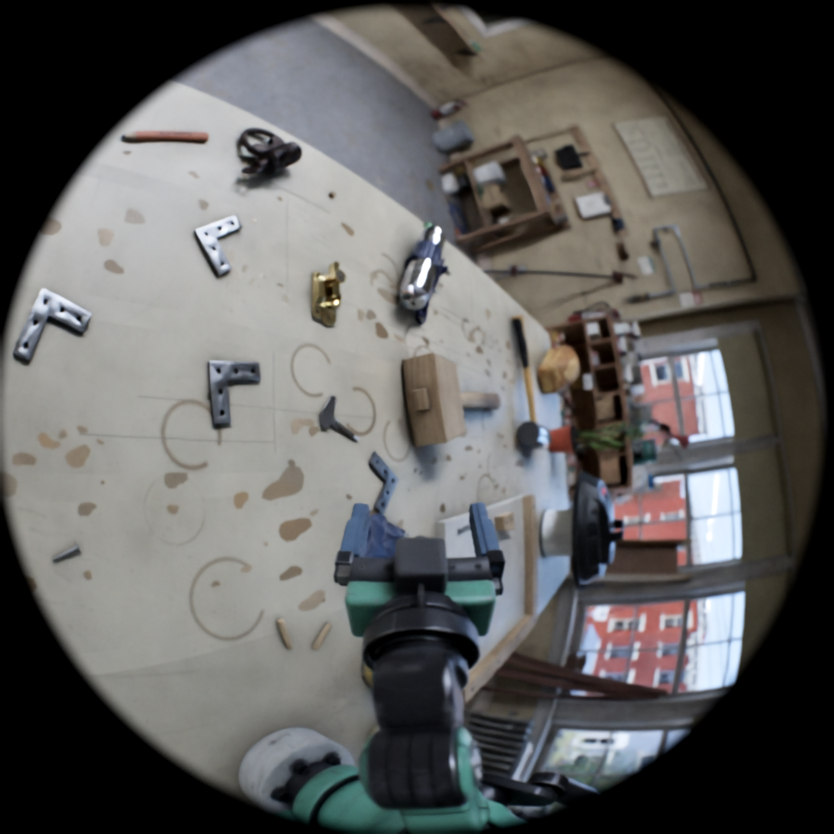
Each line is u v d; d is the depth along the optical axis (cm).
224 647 27.6
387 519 50.5
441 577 17.0
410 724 11.2
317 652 36.5
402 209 65.1
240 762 23.3
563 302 290.2
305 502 39.6
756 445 199.4
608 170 245.4
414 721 11.2
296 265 42.3
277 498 36.7
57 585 16.0
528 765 156.0
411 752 9.3
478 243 326.1
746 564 169.8
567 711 188.0
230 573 30.4
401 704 11.8
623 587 226.7
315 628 37.2
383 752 9.5
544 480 114.4
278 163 36.3
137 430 25.2
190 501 28.6
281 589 34.8
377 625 15.4
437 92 300.0
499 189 297.5
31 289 16.0
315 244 45.3
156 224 26.6
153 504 25.5
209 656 26.0
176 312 29.1
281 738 27.1
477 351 82.6
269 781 21.1
